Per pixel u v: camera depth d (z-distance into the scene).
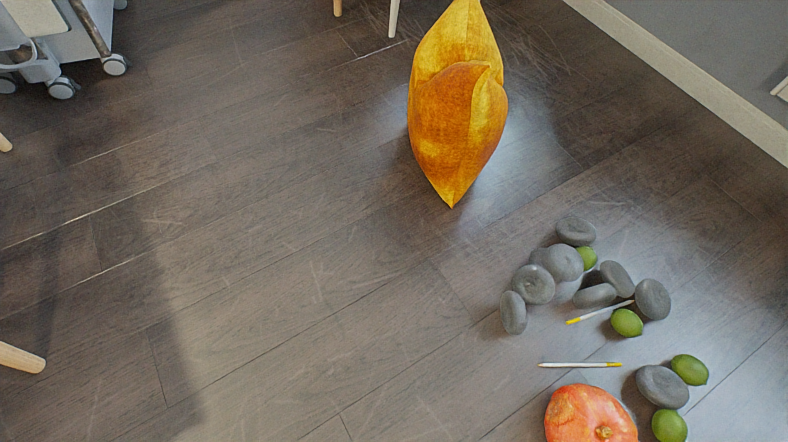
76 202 1.247
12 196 1.252
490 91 1.005
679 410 0.989
